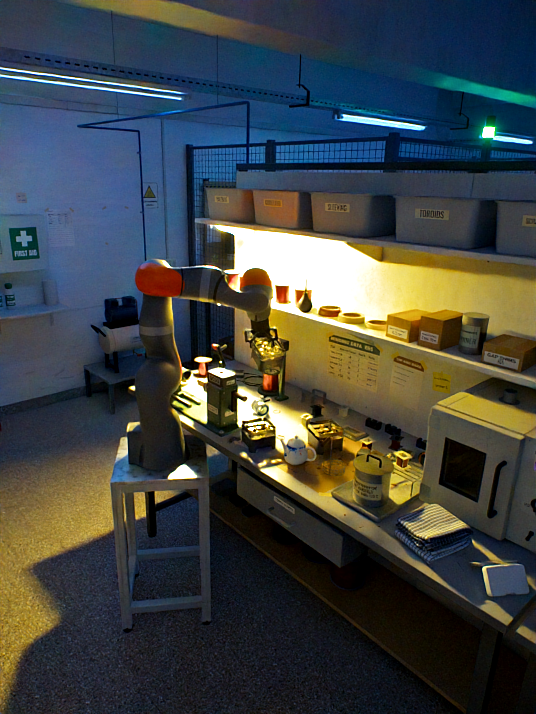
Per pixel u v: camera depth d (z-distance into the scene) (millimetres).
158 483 2108
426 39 2907
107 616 2411
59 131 4103
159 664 2179
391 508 1717
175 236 5023
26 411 4466
